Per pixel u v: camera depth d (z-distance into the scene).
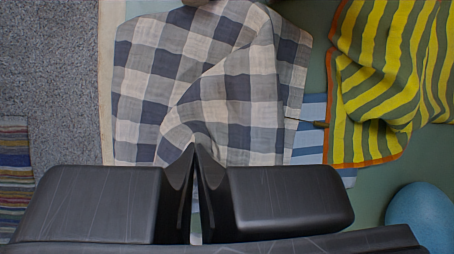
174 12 0.143
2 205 1.061
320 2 0.168
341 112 0.188
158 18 0.140
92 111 1.000
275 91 0.142
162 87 0.149
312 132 0.191
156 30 0.142
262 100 0.144
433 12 0.168
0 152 0.994
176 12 0.143
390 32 0.167
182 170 0.089
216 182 0.074
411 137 0.207
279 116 0.148
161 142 0.158
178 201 0.058
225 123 0.163
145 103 0.150
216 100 0.156
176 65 0.150
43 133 0.998
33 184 1.047
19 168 1.020
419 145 0.210
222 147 0.163
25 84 0.935
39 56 0.913
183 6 0.145
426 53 0.167
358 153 0.195
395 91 0.159
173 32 0.146
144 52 0.143
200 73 0.159
